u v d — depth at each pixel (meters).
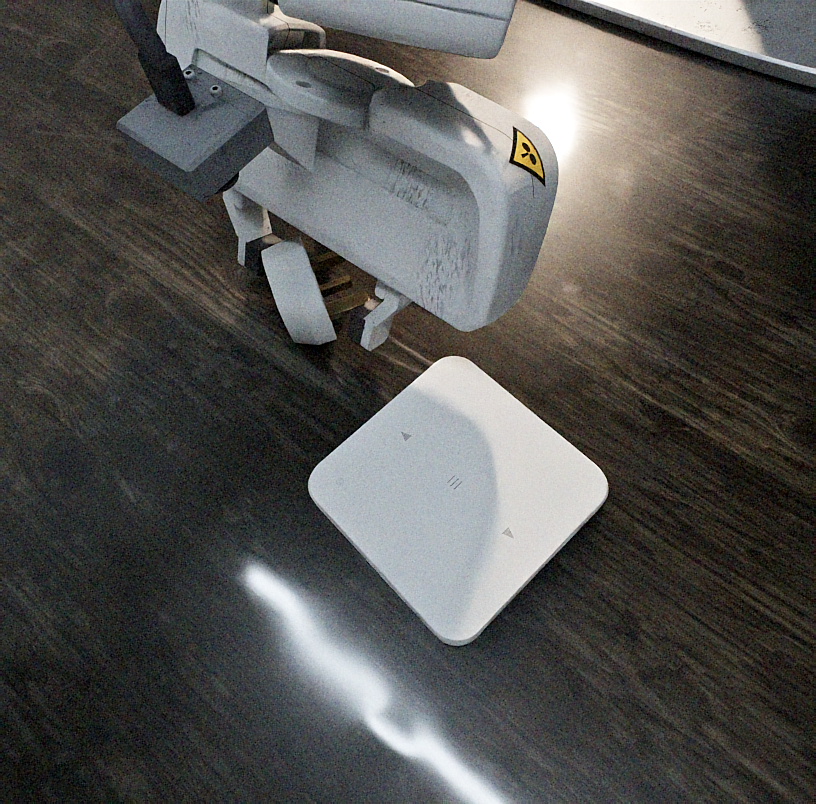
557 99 0.411
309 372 0.335
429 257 0.254
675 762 0.246
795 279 0.338
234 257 0.373
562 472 0.280
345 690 0.265
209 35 0.267
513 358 0.329
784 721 0.249
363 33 0.173
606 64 0.423
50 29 0.482
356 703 0.263
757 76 0.406
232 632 0.279
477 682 0.263
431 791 0.247
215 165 0.205
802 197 0.361
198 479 0.312
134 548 0.299
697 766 0.245
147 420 0.329
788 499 0.287
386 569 0.267
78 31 0.480
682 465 0.297
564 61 0.427
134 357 0.347
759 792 0.240
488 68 0.430
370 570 0.286
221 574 0.290
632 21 0.429
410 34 0.173
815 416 0.303
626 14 0.429
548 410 0.314
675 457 0.299
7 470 0.322
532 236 0.248
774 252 0.346
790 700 0.252
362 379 0.330
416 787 0.248
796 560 0.275
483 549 0.267
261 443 0.318
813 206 0.358
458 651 0.268
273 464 0.313
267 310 0.354
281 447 0.316
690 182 0.372
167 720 0.265
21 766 0.263
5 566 0.300
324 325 0.314
